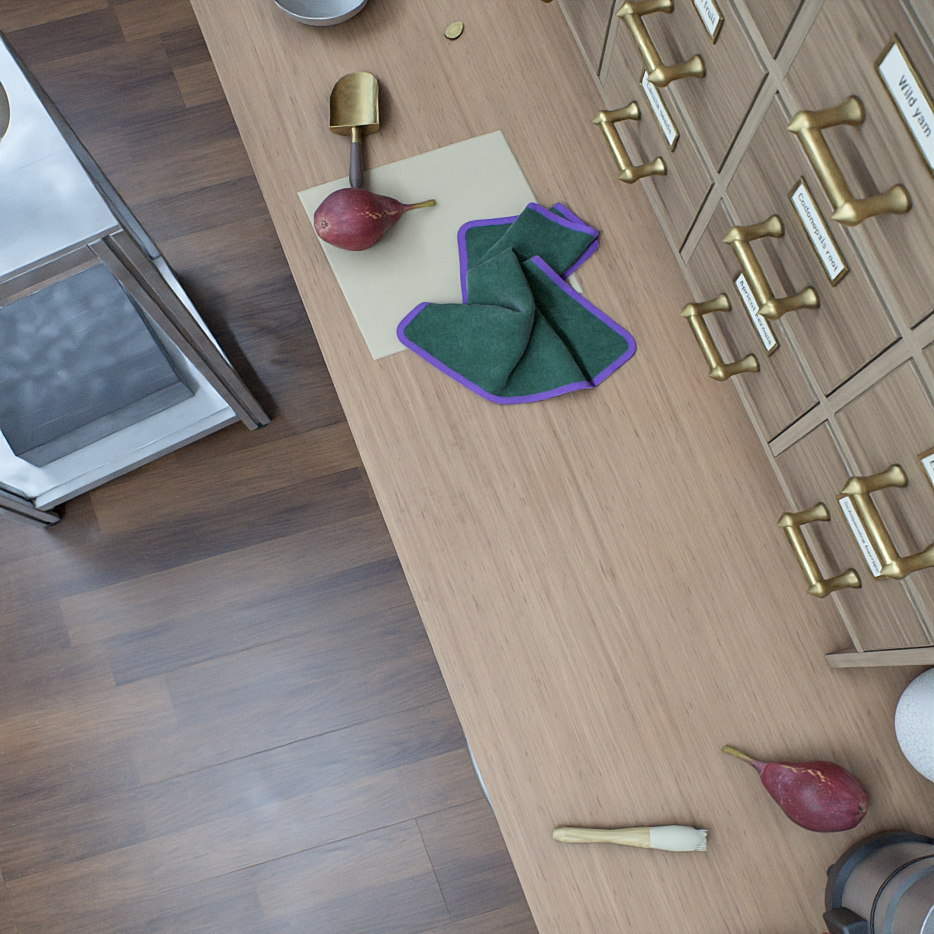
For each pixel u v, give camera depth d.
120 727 1.917
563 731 1.038
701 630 1.058
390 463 1.098
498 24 1.208
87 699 1.928
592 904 1.003
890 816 1.018
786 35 0.687
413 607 1.959
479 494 1.090
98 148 2.168
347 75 1.194
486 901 1.847
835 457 0.850
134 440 1.879
